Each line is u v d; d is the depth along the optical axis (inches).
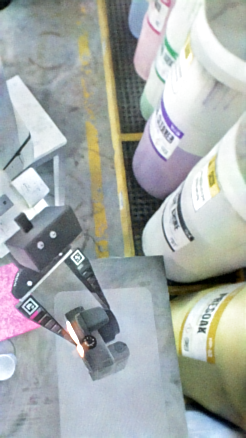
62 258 13.15
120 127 60.32
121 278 22.63
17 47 71.90
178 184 49.15
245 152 26.63
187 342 35.05
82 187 63.23
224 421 40.66
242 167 26.30
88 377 20.89
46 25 73.36
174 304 46.13
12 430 20.29
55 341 21.61
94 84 69.21
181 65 34.08
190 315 36.86
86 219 61.56
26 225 8.43
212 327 30.27
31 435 20.21
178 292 52.20
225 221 29.05
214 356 28.77
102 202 62.39
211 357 29.33
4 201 10.07
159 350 21.39
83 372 20.97
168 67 47.40
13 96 31.25
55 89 69.01
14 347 21.55
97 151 65.17
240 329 25.59
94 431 20.10
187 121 36.71
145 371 20.94
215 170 28.31
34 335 21.73
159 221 43.99
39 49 71.70
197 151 40.14
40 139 30.03
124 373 20.92
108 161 64.58
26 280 11.78
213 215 30.18
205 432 37.23
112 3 67.30
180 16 40.86
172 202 39.82
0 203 10.07
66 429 20.14
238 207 26.56
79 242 60.43
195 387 34.92
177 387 20.81
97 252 59.91
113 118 62.61
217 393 29.50
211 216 30.55
